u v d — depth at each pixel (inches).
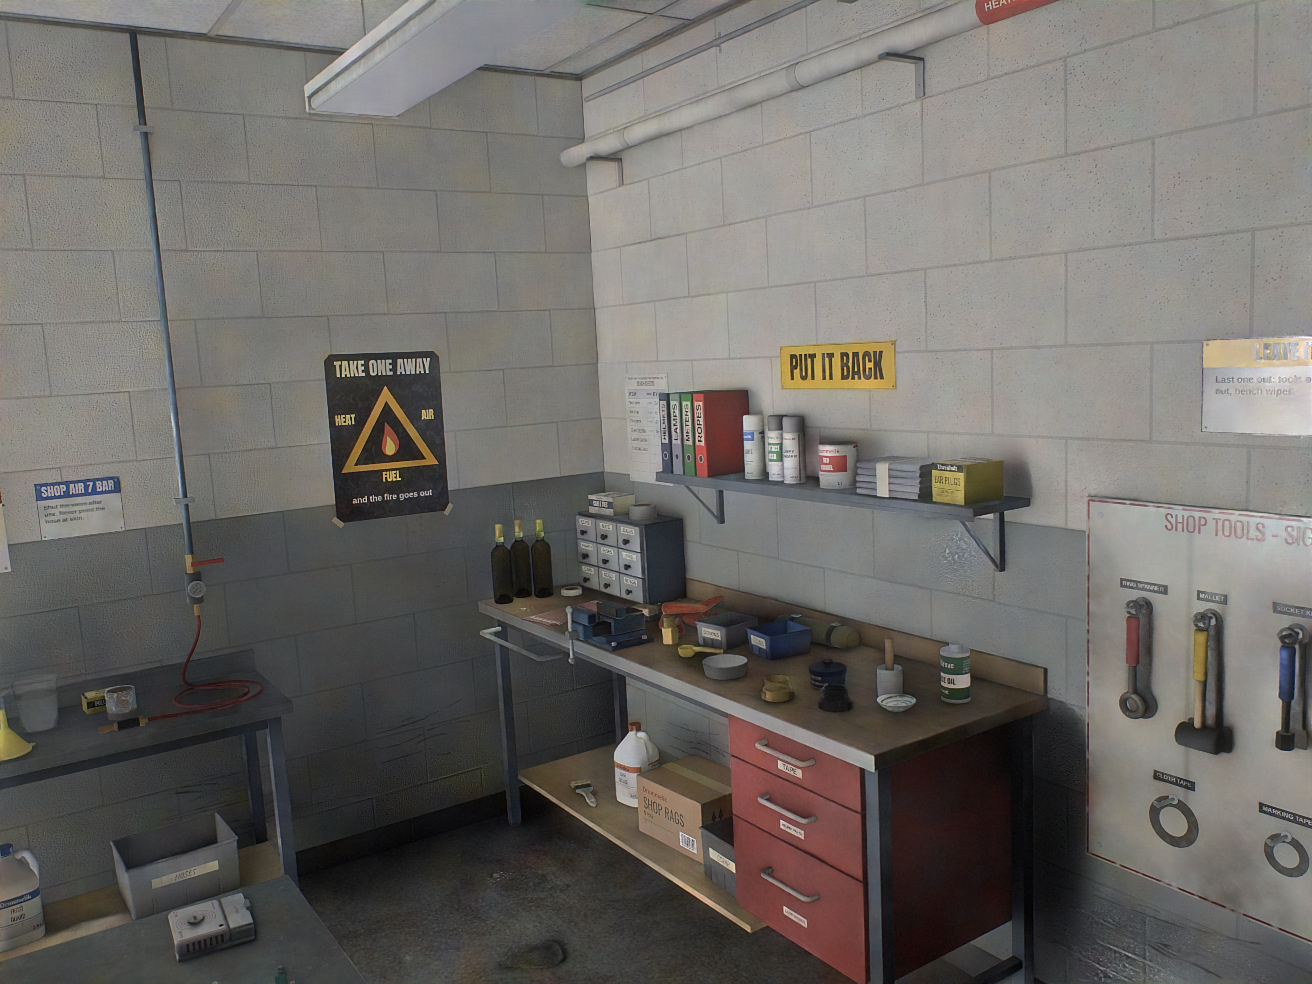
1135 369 95.79
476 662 165.27
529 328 165.66
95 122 130.69
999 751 108.63
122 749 120.75
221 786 145.48
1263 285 85.74
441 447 159.12
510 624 158.10
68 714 130.22
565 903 141.57
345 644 153.52
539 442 168.24
